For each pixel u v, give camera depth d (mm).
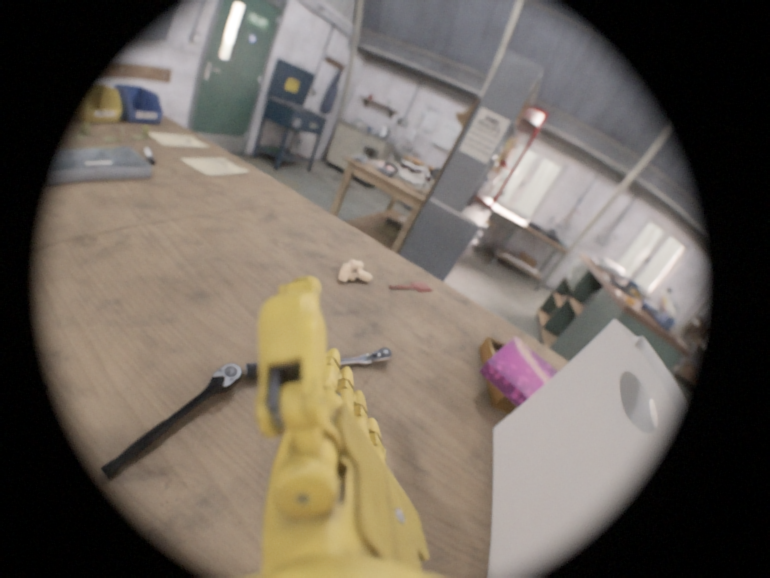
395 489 121
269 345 88
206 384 395
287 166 4625
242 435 360
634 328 1837
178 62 2682
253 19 3050
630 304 1922
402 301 808
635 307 1931
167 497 268
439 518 367
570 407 391
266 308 98
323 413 83
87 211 565
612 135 3622
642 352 385
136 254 533
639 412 337
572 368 437
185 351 421
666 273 4288
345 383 199
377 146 5181
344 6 4138
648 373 296
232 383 383
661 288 4342
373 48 4670
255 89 3724
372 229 2996
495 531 367
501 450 480
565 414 392
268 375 85
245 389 415
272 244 773
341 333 599
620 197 4263
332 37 4247
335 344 566
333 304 668
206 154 1133
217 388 371
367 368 549
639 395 352
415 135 5325
